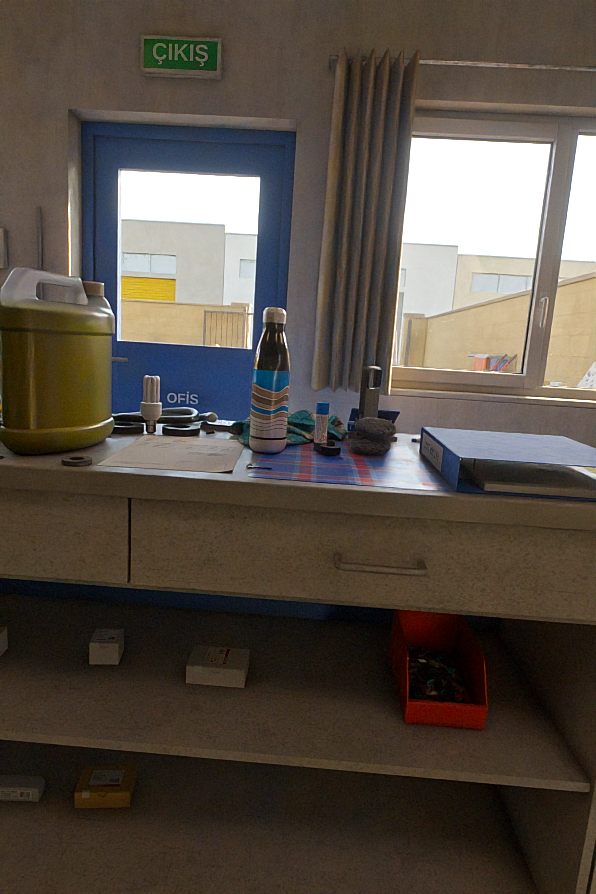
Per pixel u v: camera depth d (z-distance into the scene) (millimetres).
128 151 2599
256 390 1018
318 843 1188
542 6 2279
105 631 1229
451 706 1043
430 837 1220
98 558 884
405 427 2605
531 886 1121
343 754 973
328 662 1253
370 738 1017
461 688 1117
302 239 2482
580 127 2435
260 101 2392
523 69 2322
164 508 864
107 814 1227
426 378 2633
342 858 1156
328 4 2315
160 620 1392
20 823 1191
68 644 1260
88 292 1003
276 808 1270
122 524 872
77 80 2413
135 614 1414
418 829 1238
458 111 2449
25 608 1409
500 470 959
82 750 1409
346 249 2335
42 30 2385
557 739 1046
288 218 2597
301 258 2496
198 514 863
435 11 2301
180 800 1276
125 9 2355
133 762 1380
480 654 1100
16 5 2373
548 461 847
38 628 1319
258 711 1072
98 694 1093
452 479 868
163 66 2345
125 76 2401
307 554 866
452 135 2465
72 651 1234
